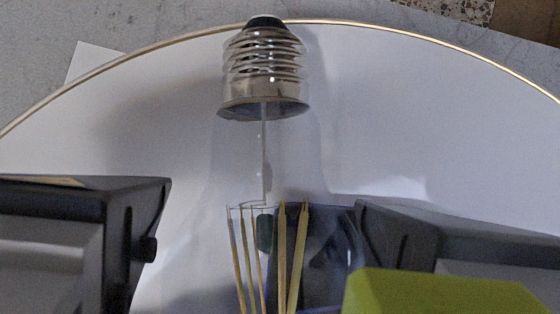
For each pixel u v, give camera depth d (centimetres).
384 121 17.3
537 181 16.9
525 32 116.2
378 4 21.4
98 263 7.1
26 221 6.8
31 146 14.2
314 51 15.6
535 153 16.5
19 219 6.9
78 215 7.0
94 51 19.8
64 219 7.0
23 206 7.0
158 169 16.8
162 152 16.6
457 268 7.2
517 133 16.4
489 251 7.5
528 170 16.9
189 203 17.7
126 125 15.4
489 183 17.6
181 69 15.1
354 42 15.5
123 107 15.1
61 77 19.6
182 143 16.7
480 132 16.8
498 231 8.0
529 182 17.0
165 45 14.4
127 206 8.3
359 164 18.2
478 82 15.8
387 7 21.4
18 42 19.6
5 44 19.5
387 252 9.9
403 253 9.2
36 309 5.5
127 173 16.4
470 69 15.6
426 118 17.0
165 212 17.5
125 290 7.9
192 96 15.8
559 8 114.5
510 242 7.5
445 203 18.4
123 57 14.2
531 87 15.5
